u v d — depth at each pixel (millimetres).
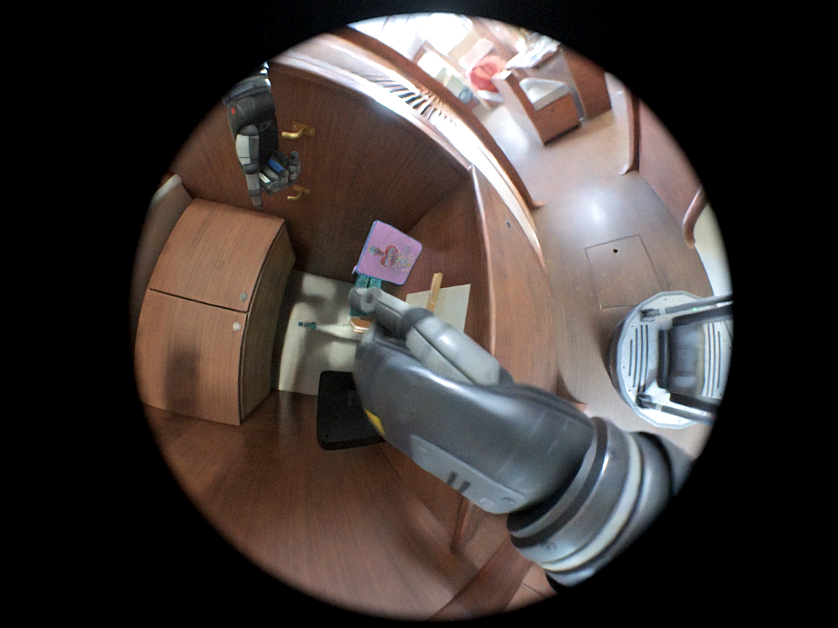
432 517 127
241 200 178
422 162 207
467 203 217
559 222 726
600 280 526
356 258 569
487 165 340
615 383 336
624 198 342
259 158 69
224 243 177
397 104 112
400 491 179
